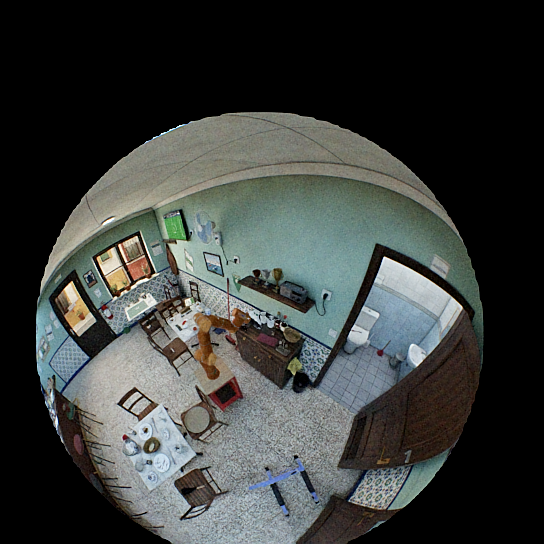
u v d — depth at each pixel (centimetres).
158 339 315.2
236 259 177.8
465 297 39.4
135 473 134.8
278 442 180.9
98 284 233.7
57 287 135.6
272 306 189.5
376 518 33.2
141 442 116.6
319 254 110.5
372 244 78.7
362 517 49.4
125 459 146.2
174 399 223.9
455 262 37.0
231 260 188.8
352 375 239.7
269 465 161.3
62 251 60.3
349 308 120.0
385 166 26.1
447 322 119.9
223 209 141.8
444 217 23.3
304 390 229.2
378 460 85.9
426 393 72.5
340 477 139.7
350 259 96.0
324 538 53.2
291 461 163.0
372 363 251.4
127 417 195.6
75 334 219.7
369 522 34.7
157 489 126.0
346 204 73.0
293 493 134.0
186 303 322.7
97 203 35.9
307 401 217.1
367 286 97.3
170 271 367.0
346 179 60.4
